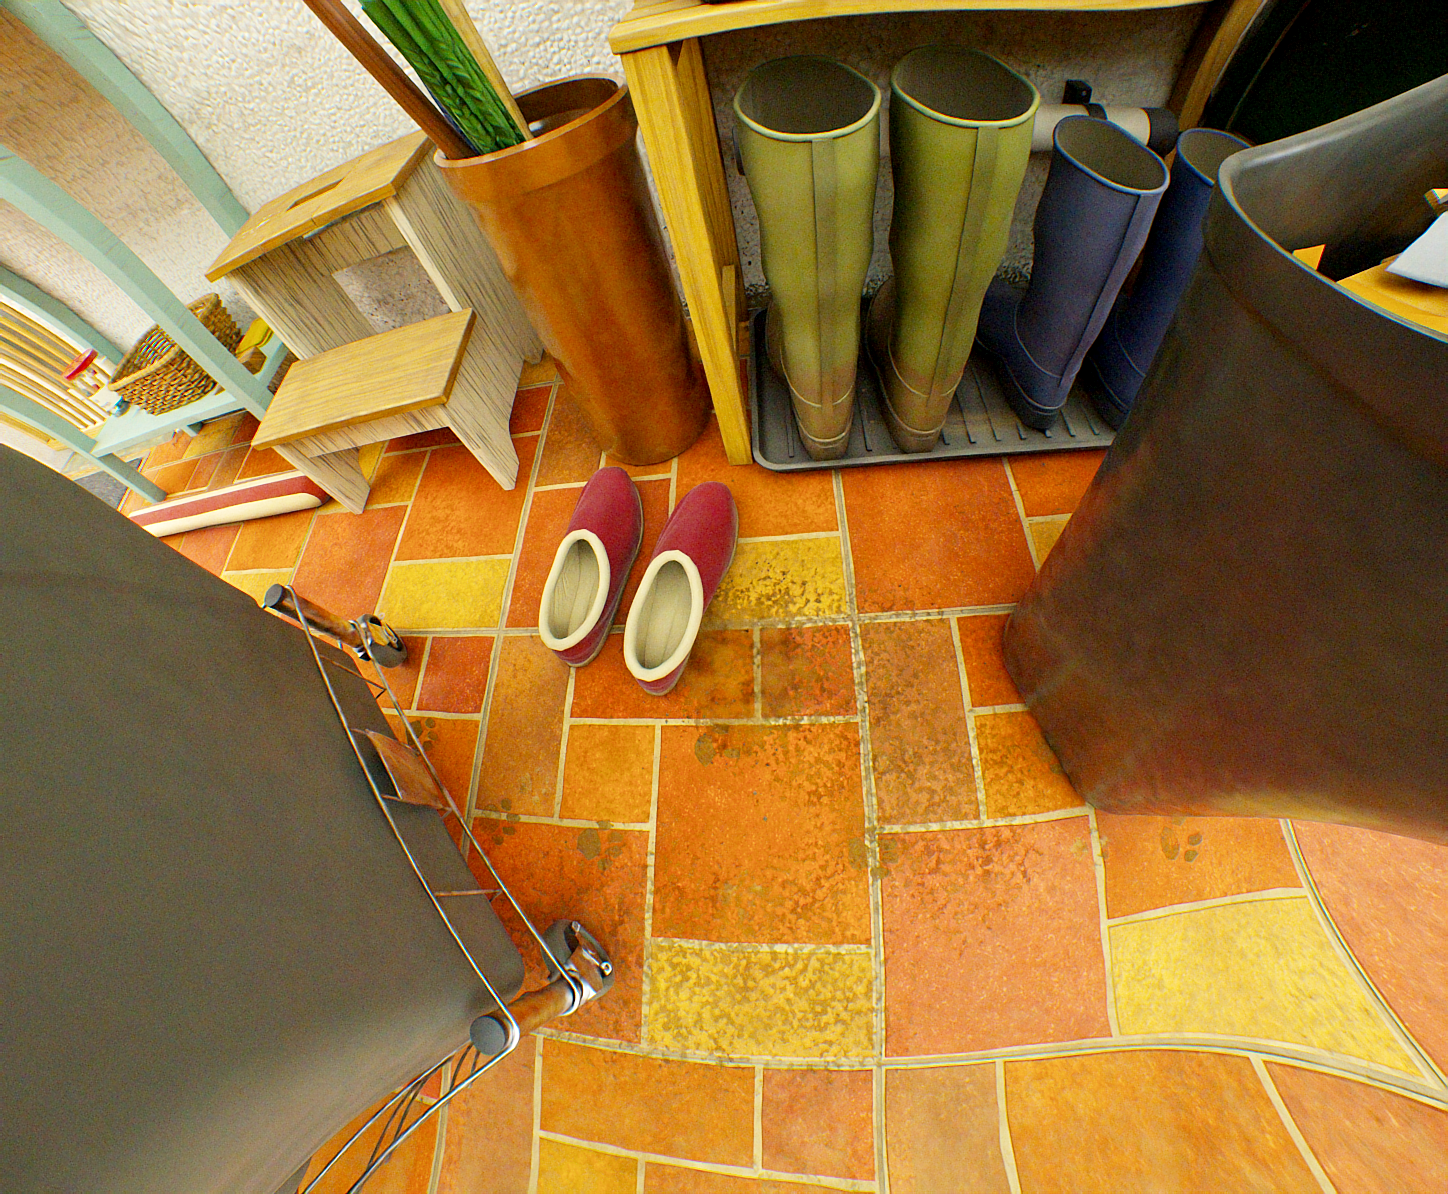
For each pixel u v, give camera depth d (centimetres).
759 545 67.3
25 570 19.9
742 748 55.3
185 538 93.9
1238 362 16.3
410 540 79.2
